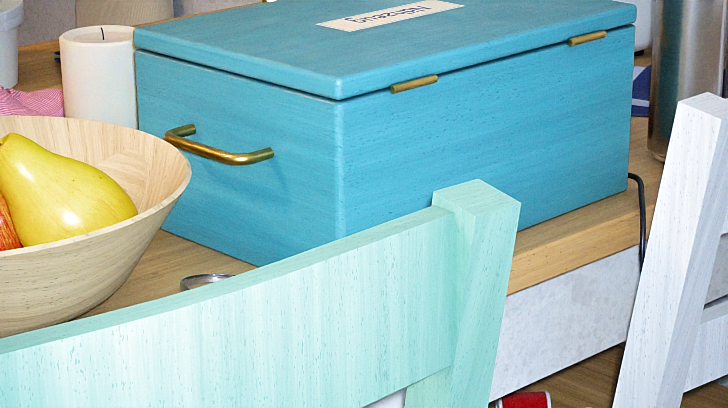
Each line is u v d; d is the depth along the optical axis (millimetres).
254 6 1144
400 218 820
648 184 1205
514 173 1084
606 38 1125
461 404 878
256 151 993
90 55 1168
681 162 1019
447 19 1097
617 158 1170
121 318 696
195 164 1063
